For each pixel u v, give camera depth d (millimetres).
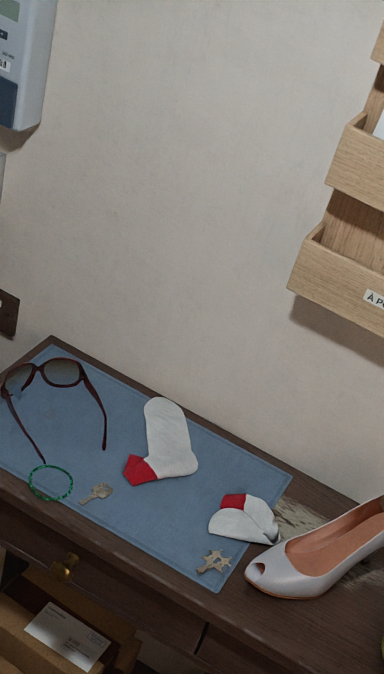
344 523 1156
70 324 1377
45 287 1361
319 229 1082
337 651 1080
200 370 1312
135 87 1130
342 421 1248
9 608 1481
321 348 1203
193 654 1163
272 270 1176
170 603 1129
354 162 981
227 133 1107
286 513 1233
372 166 975
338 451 1276
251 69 1054
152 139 1157
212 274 1220
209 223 1182
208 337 1276
